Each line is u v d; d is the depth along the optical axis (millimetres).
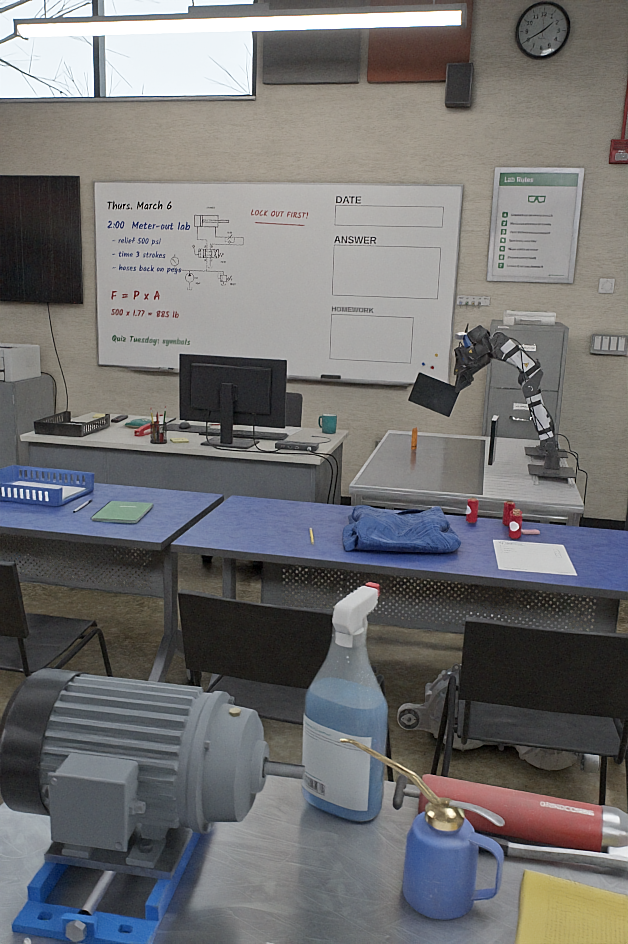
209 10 4325
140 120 5412
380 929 904
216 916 915
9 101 5550
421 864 915
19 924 881
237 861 1001
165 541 2547
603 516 5308
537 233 5030
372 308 5332
